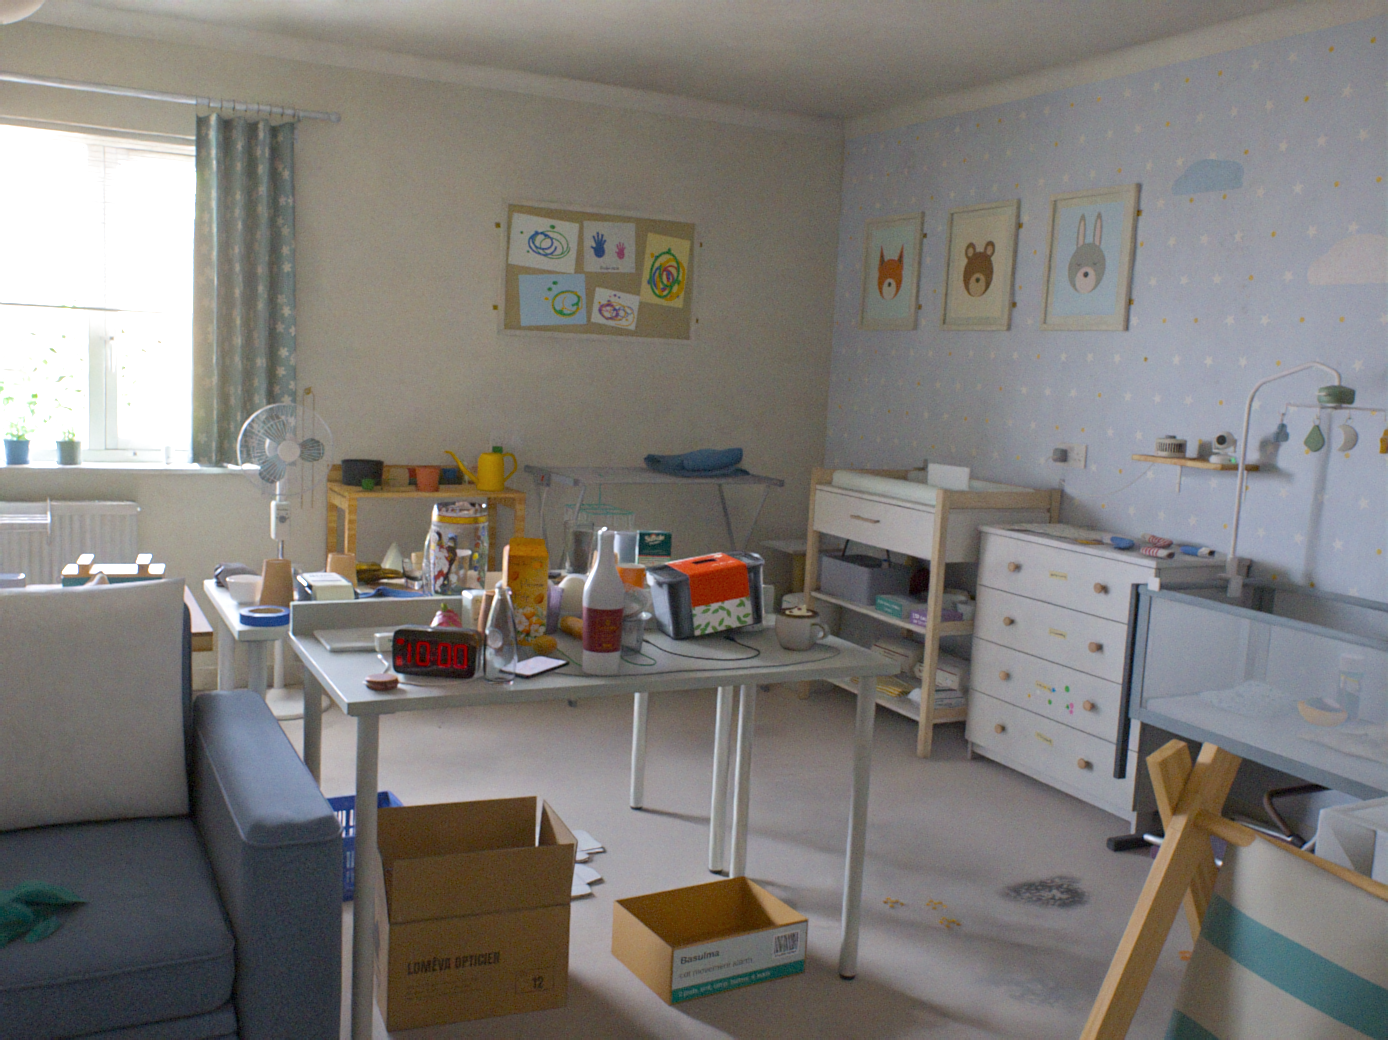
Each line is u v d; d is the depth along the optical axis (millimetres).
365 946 2390
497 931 2648
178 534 4938
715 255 5794
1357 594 3699
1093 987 2941
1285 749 3328
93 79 4608
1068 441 4729
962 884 3498
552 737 4650
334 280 5071
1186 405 4243
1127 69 4452
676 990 2760
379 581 3452
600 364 5617
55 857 2242
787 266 5966
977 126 5168
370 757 2347
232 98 4820
